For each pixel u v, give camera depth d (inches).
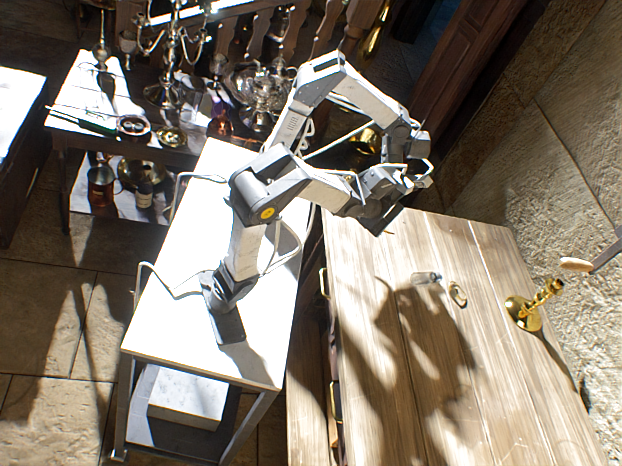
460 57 85.11
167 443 58.10
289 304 46.74
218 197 52.78
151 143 67.55
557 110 61.44
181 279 44.71
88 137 65.32
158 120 71.08
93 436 63.67
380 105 45.93
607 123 53.65
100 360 70.39
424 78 93.32
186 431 59.69
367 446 39.42
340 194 38.10
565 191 58.04
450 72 87.52
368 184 41.35
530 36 68.79
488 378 47.81
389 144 49.77
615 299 49.09
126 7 73.60
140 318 40.97
